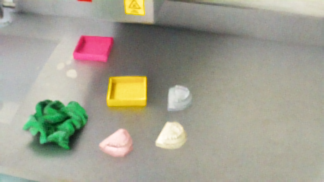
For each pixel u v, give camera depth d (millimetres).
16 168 1079
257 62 1350
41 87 1288
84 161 1095
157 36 1450
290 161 1081
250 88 1269
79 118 1166
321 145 1114
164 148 1121
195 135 1149
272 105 1219
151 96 1254
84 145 1131
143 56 1379
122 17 1198
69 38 1453
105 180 1053
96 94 1263
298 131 1150
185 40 1432
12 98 1550
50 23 1518
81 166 1084
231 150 1111
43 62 1524
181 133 1111
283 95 1246
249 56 1371
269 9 1376
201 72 1322
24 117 1203
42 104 1204
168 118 1193
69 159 1099
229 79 1298
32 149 1123
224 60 1359
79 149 1122
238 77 1303
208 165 1080
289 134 1143
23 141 1142
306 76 1301
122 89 1269
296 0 1335
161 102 1236
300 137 1135
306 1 1329
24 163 1091
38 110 1168
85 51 1394
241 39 1432
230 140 1134
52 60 1375
